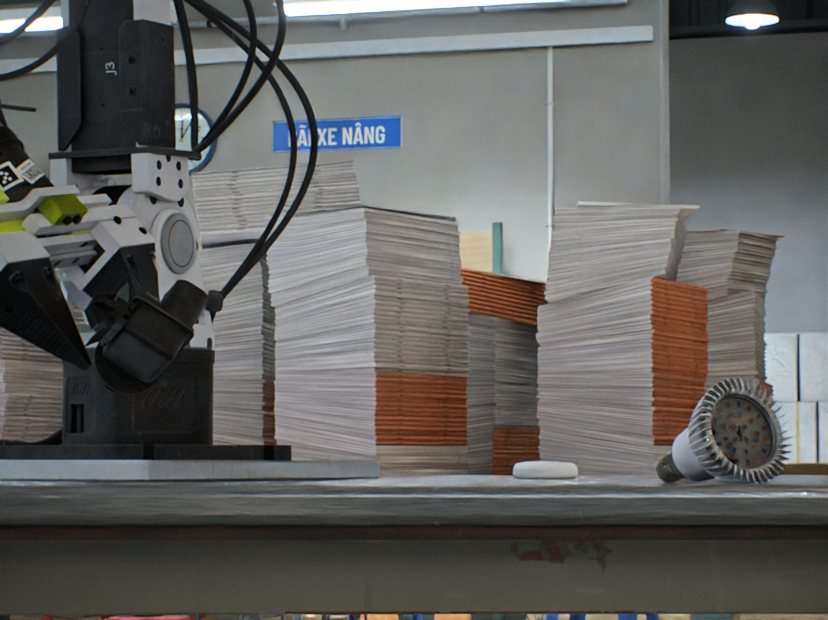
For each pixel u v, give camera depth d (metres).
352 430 3.102
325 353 3.133
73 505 1.219
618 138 9.981
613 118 9.993
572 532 1.238
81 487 1.223
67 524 1.223
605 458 3.119
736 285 3.417
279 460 1.480
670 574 1.298
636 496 1.229
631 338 3.115
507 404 3.483
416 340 3.178
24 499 1.218
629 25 10.000
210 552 1.291
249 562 1.291
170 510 1.220
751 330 3.371
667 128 10.042
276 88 1.560
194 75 1.541
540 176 10.068
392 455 3.112
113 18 1.510
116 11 1.509
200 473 1.415
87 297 1.523
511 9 10.097
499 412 3.455
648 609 1.296
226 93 10.512
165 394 1.508
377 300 3.096
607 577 1.297
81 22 1.521
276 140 10.425
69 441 1.532
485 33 10.182
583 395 3.137
